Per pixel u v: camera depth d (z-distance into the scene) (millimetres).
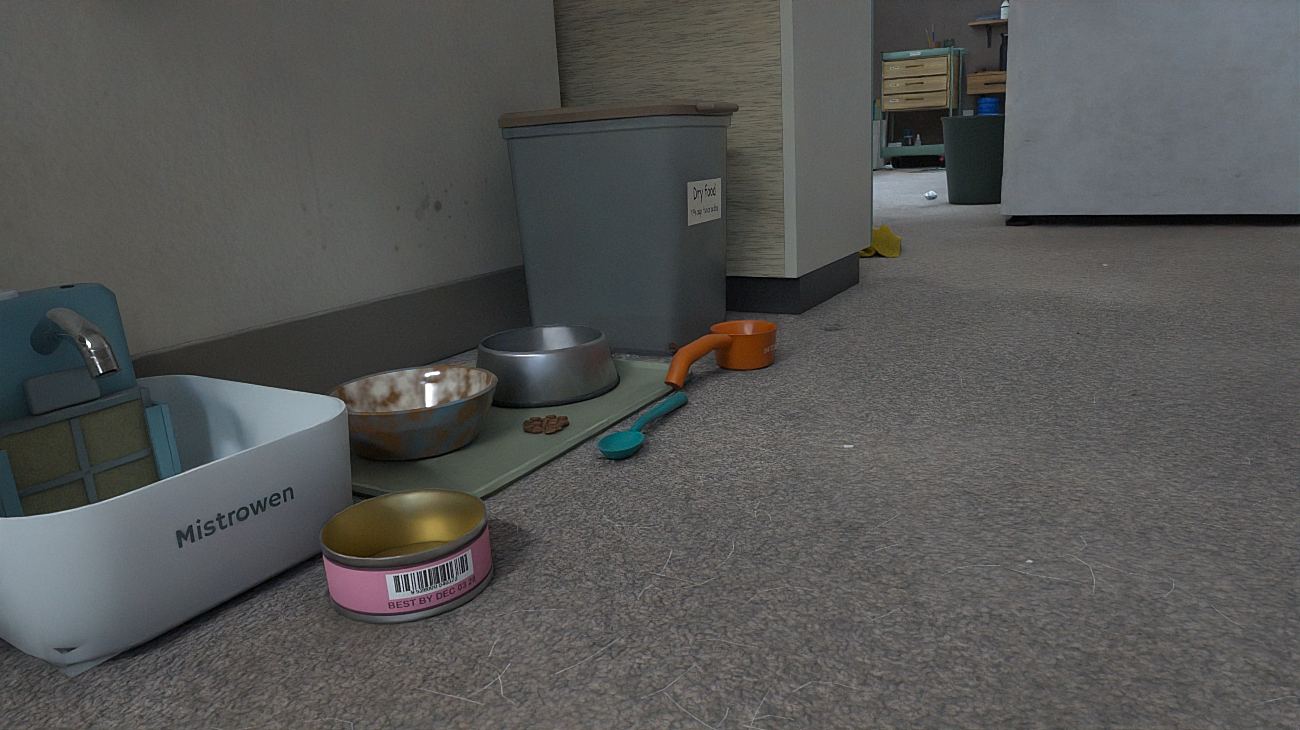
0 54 559
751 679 347
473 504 464
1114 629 364
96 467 502
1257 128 1666
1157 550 430
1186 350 806
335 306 826
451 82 935
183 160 680
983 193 2579
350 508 458
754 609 400
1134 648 350
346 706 344
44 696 358
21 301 476
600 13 1105
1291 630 353
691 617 397
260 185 743
